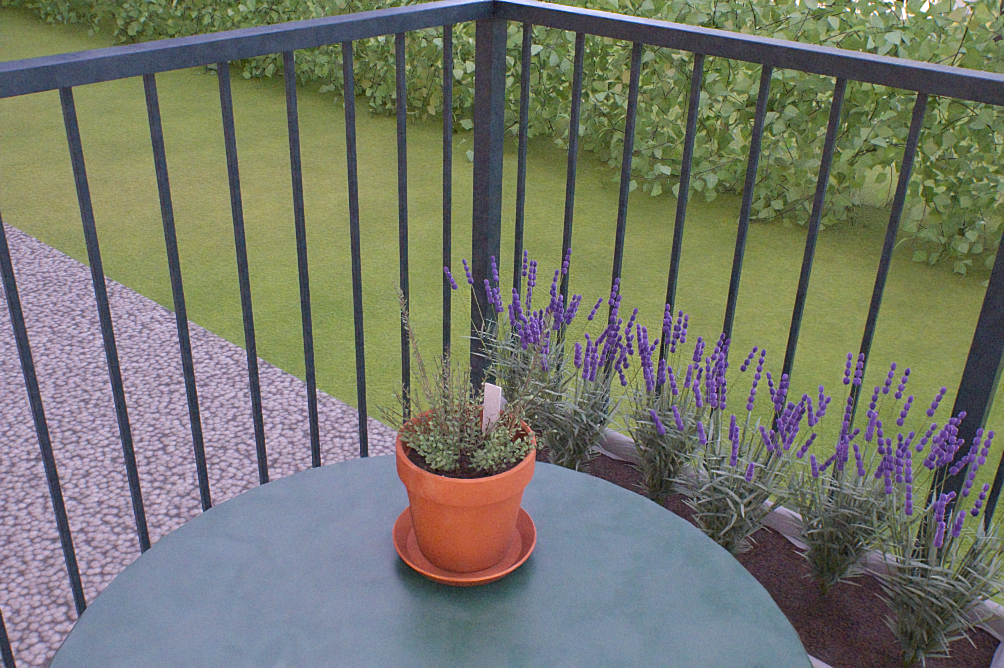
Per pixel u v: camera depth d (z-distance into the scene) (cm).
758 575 138.8
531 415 160.0
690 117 148.2
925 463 117.8
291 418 238.4
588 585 84.2
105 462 219.7
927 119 359.0
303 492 94.7
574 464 151.8
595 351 144.9
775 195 397.5
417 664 75.6
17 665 166.3
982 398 131.9
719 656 77.3
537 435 169.7
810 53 131.3
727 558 87.9
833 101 133.0
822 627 130.3
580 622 80.2
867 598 135.5
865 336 141.5
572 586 84.0
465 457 83.6
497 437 83.9
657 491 147.8
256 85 564.5
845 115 364.0
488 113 172.6
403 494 94.9
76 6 690.7
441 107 502.7
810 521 128.5
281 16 554.7
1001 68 327.5
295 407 243.0
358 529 90.0
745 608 82.2
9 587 183.1
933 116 357.8
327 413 240.9
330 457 224.1
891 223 133.5
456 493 78.2
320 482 96.3
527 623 79.9
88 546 194.1
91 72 114.2
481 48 168.7
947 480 139.2
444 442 82.8
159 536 197.5
